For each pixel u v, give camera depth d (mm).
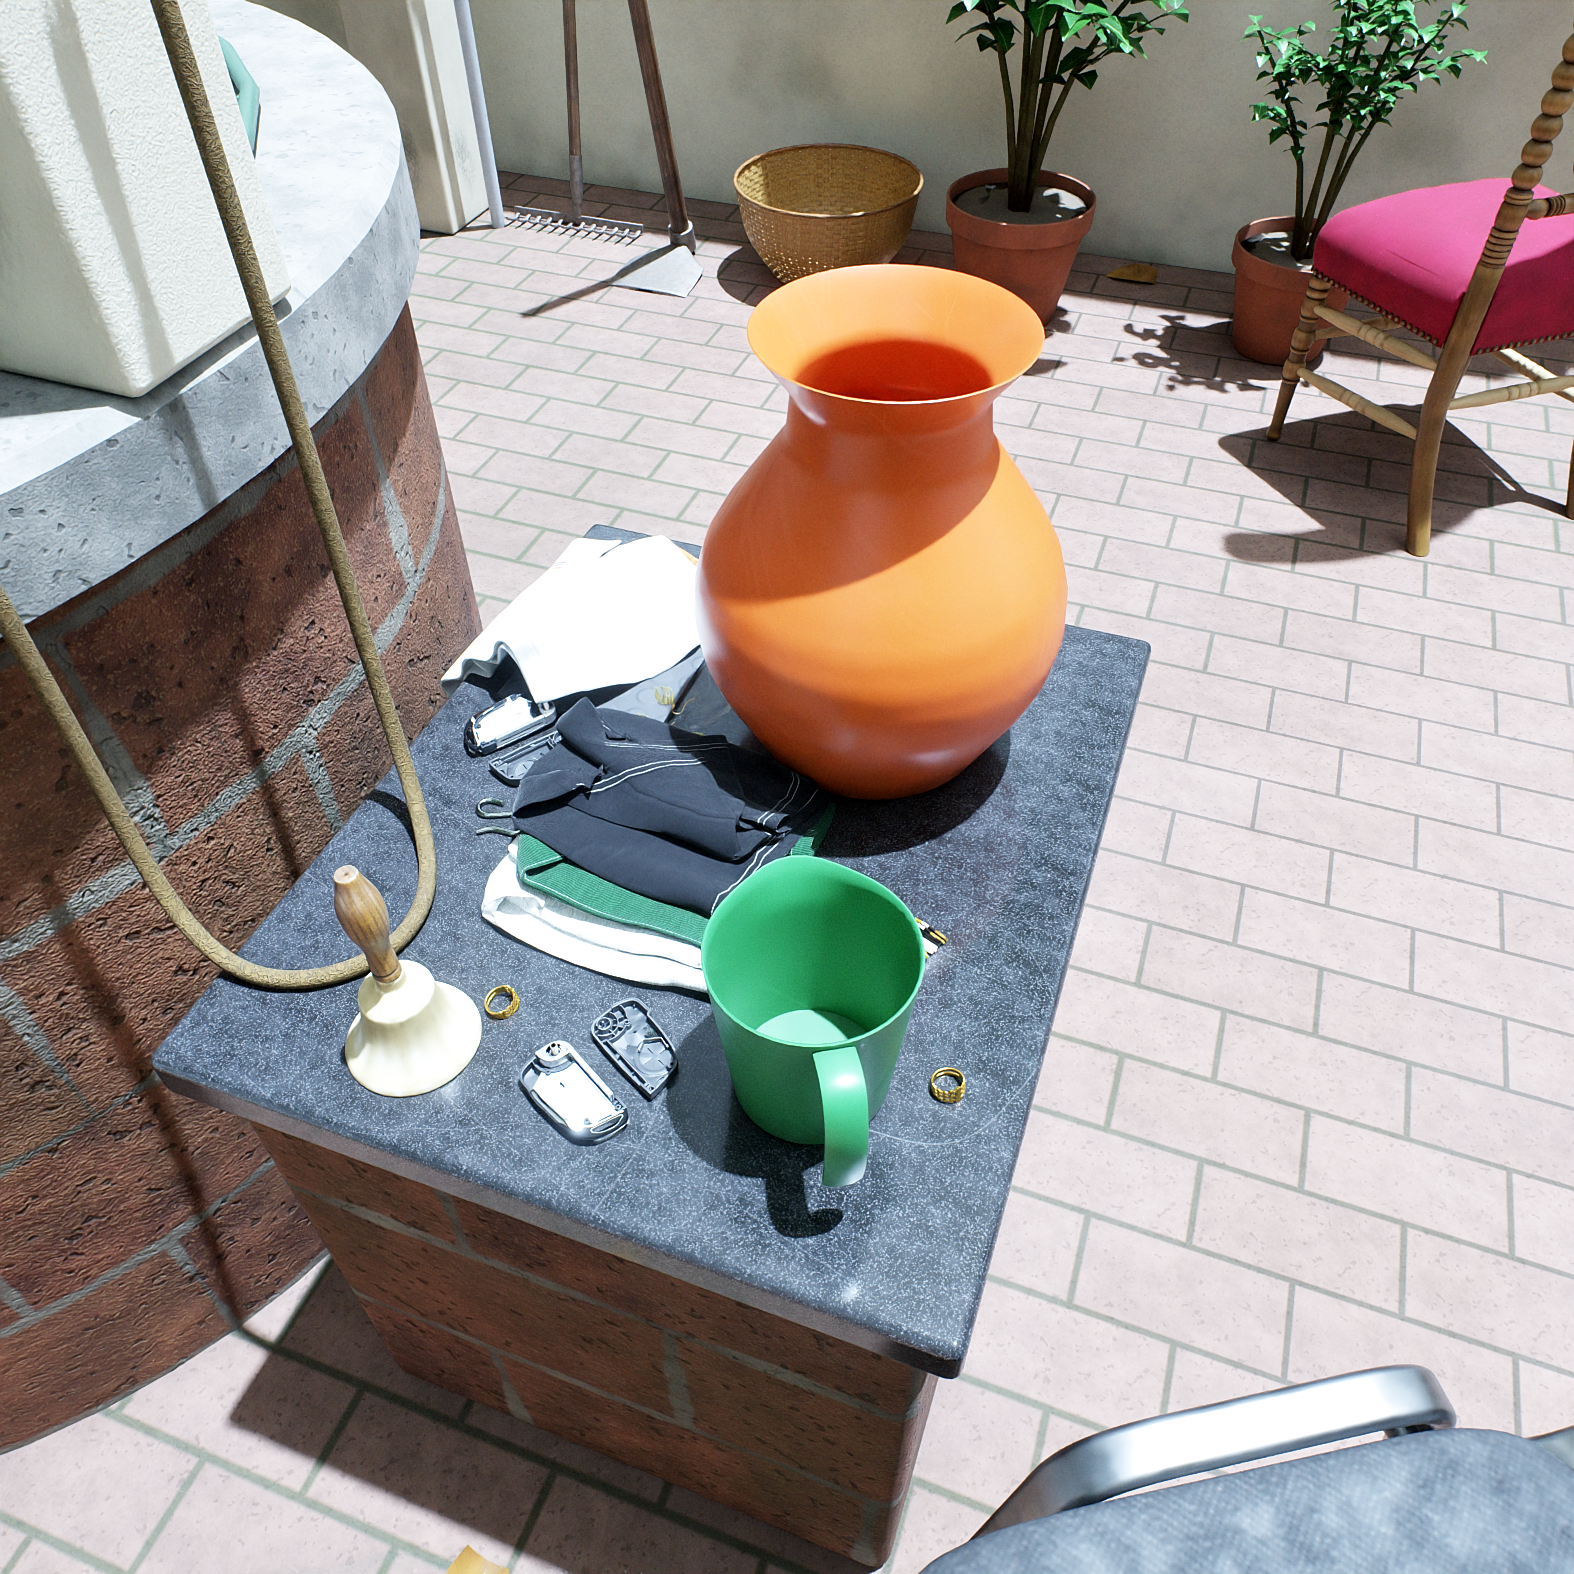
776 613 789
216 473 778
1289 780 1716
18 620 677
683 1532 1092
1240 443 2317
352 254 873
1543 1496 677
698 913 827
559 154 3181
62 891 831
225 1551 1085
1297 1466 683
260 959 827
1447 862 1612
